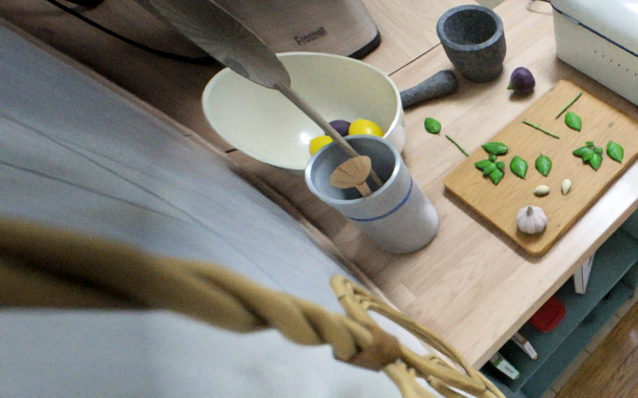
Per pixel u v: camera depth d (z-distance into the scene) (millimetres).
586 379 1406
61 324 157
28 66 511
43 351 145
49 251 84
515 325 576
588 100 729
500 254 614
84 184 254
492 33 757
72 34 755
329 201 475
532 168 661
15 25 711
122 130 442
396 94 616
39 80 469
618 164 665
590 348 1454
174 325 178
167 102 723
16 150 260
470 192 640
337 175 366
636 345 1459
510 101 755
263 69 467
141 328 168
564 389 1392
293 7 704
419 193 564
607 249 1115
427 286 590
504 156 672
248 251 289
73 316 162
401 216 537
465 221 640
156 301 92
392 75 783
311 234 583
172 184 343
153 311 99
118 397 137
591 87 771
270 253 323
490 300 580
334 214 645
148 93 726
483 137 717
